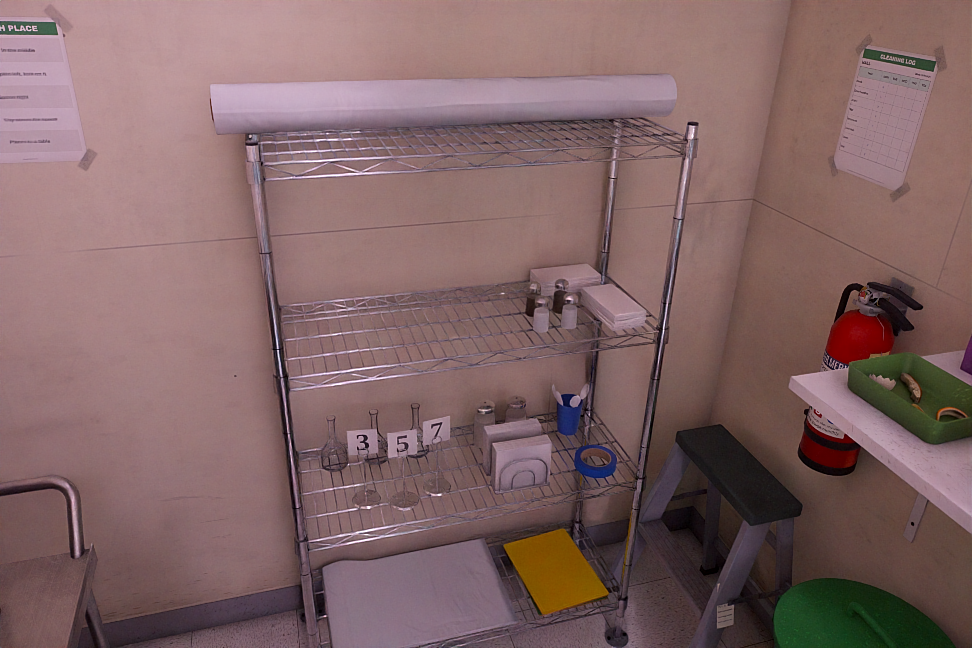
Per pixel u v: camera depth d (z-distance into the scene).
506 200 1.854
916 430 1.175
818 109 1.787
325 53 1.579
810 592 1.615
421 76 1.658
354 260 1.809
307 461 2.033
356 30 1.576
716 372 2.326
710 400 2.374
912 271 1.576
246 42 1.526
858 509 1.810
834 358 1.639
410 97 1.501
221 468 1.964
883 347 1.581
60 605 1.242
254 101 1.420
